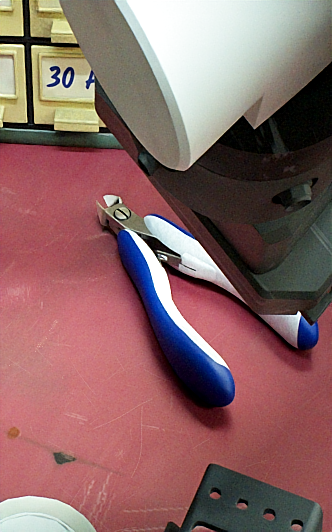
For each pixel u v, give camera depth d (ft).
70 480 2.372
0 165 2.923
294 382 2.485
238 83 1.314
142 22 1.267
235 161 1.564
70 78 2.876
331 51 1.447
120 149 2.934
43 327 2.610
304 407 2.446
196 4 1.274
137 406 2.470
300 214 1.793
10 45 2.869
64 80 2.880
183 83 1.283
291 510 1.936
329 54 1.450
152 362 2.536
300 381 2.485
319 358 2.518
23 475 2.385
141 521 2.307
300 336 2.493
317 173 1.637
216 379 2.414
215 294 2.639
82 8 1.384
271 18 1.301
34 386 2.515
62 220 2.800
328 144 1.557
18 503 2.164
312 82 1.509
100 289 2.666
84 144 2.939
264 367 2.512
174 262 2.656
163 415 2.453
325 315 2.587
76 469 2.386
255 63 1.313
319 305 1.950
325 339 2.548
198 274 2.633
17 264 2.725
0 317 2.634
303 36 1.336
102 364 2.540
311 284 1.902
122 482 2.362
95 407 2.474
